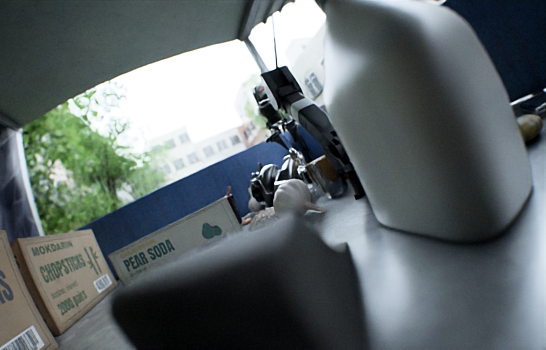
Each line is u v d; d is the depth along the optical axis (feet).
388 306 0.403
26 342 0.531
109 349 0.678
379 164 0.652
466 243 0.413
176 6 2.807
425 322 0.299
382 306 0.415
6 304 0.543
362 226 0.931
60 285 1.330
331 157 1.421
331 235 1.029
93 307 1.625
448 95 0.353
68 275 1.512
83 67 2.791
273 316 0.177
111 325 0.988
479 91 0.338
